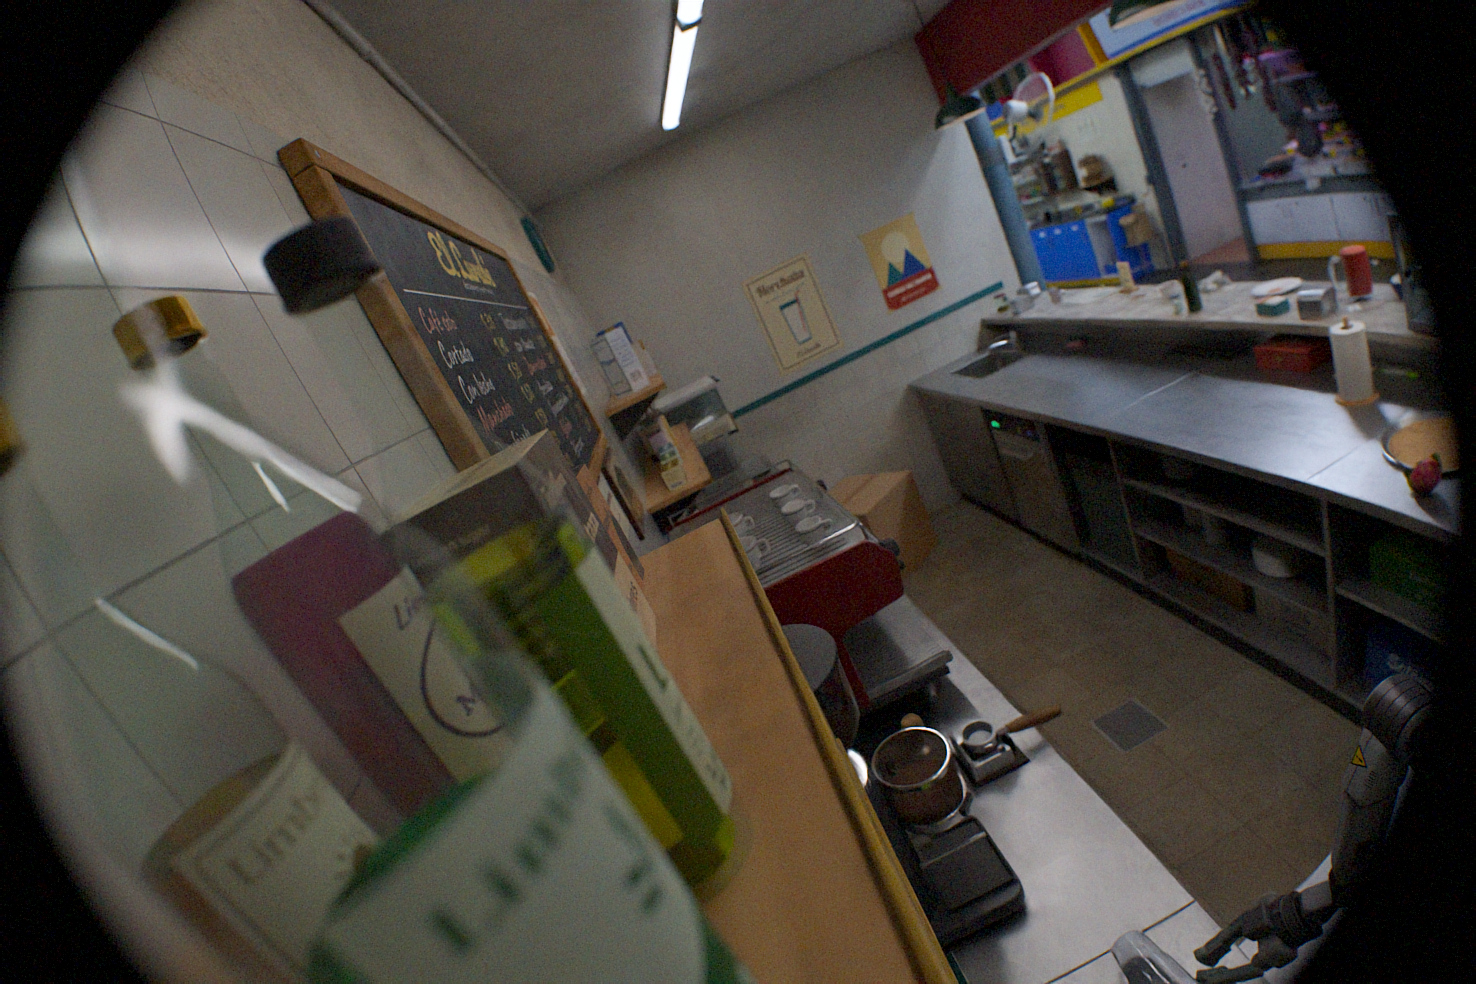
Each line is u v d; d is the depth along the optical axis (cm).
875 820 62.3
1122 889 91.0
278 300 48.4
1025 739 126.8
